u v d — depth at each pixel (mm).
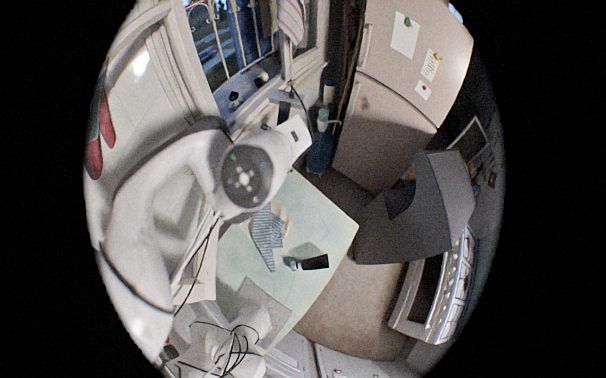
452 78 238
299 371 343
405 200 693
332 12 744
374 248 811
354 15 784
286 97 301
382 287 1022
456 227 218
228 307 484
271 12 640
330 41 975
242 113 612
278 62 911
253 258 612
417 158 419
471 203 225
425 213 371
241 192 151
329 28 845
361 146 1111
